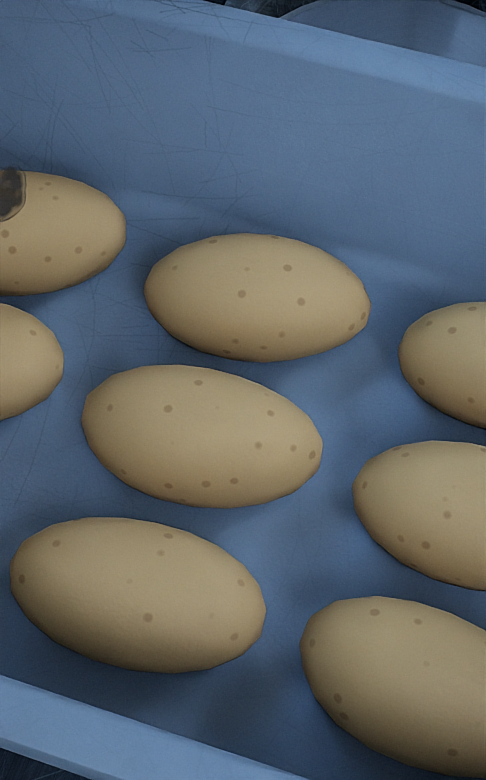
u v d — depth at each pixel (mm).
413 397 725
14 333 683
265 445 648
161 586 604
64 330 749
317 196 751
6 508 690
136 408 656
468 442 711
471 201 719
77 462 704
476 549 622
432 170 713
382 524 639
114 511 689
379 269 768
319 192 749
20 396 685
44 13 722
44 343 689
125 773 493
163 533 625
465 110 680
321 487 696
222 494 658
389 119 699
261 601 622
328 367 736
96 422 665
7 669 644
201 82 721
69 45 732
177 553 615
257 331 695
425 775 617
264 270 698
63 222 720
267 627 655
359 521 686
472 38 1187
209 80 719
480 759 581
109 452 662
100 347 743
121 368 735
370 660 587
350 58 688
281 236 777
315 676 602
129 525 627
